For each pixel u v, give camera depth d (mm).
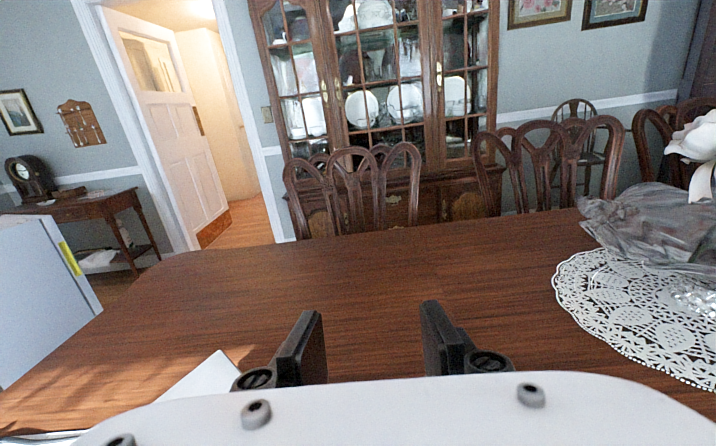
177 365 530
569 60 2126
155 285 816
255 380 84
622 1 1981
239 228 3440
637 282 562
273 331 577
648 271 587
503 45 2098
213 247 3024
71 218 2245
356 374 460
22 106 2285
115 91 2243
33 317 1427
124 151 2419
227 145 4341
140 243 2730
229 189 4589
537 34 2070
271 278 765
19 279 1382
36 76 2221
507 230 828
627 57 2113
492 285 614
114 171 2462
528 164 2405
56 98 2277
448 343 86
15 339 1372
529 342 471
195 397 53
